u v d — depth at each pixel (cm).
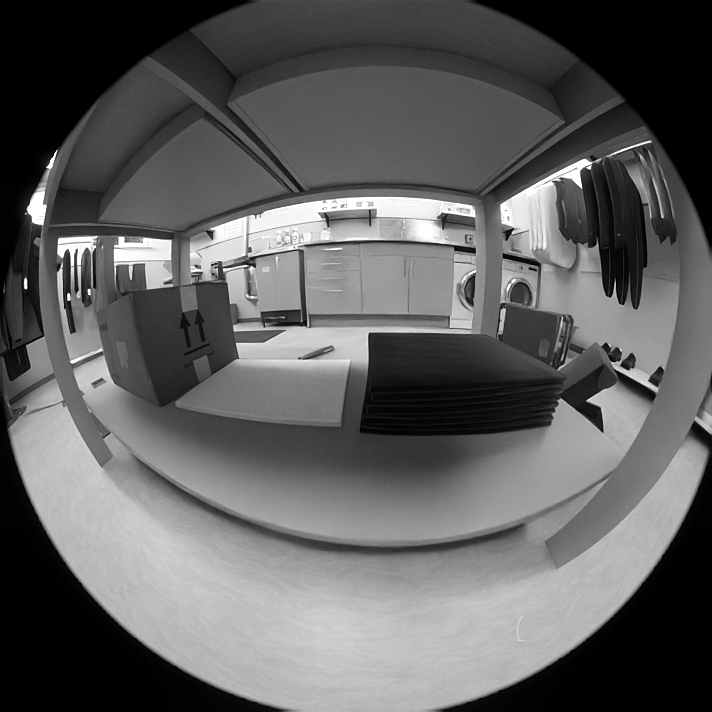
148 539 12.7
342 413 29.4
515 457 18.3
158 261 214.9
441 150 27.3
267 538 24.0
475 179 35.9
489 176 32.5
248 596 12.3
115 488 17.4
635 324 51.6
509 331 92.6
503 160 24.2
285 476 18.3
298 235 223.8
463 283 179.3
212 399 30.0
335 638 8.2
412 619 10.9
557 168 16.7
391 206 209.7
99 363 96.6
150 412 24.2
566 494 10.6
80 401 17.2
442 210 185.3
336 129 22.9
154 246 197.3
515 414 22.2
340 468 20.0
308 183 44.2
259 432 25.0
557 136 9.7
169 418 24.1
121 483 19.9
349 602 14.4
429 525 12.8
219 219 52.1
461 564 18.5
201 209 42.8
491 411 22.1
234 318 255.2
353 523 13.6
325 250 176.9
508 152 21.0
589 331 102.4
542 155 18.3
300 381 38.5
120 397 25.7
